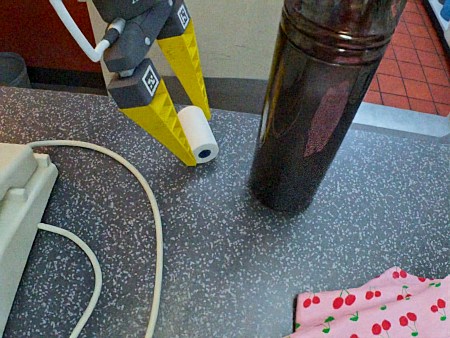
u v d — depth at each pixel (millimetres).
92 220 357
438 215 375
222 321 307
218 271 333
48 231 347
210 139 382
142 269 331
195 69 377
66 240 343
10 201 319
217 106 1620
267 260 341
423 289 309
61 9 211
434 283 311
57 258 332
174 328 302
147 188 374
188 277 329
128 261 335
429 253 349
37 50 1610
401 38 2172
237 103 1604
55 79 1755
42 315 301
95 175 387
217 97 1574
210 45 1350
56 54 1619
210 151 388
